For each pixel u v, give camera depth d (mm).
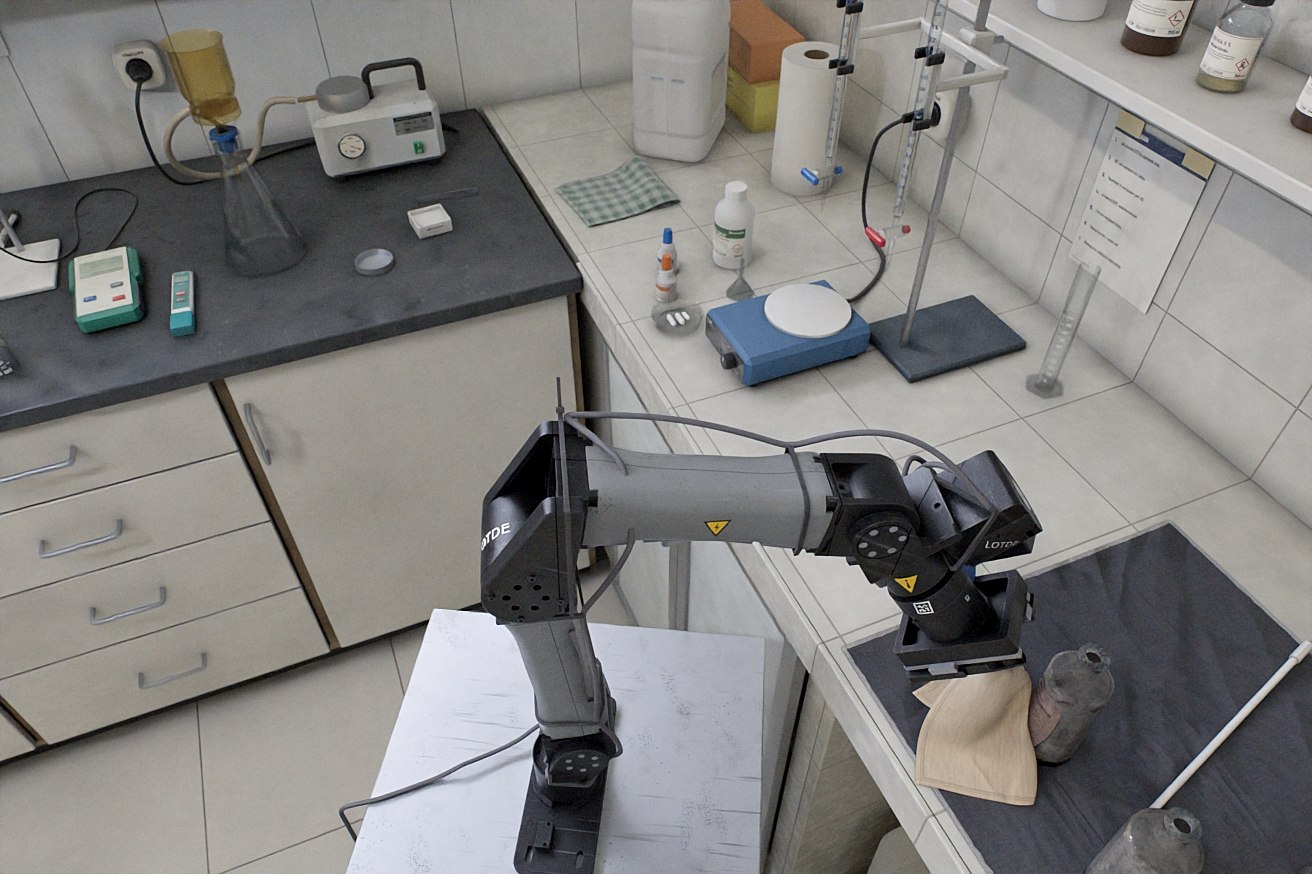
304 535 1622
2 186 1653
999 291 1429
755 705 986
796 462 647
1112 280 1257
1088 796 856
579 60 1920
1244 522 1093
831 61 1056
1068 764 878
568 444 624
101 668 1641
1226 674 946
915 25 1053
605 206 1601
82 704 1681
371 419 1512
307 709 1887
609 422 1631
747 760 941
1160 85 937
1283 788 860
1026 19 1066
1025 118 1327
